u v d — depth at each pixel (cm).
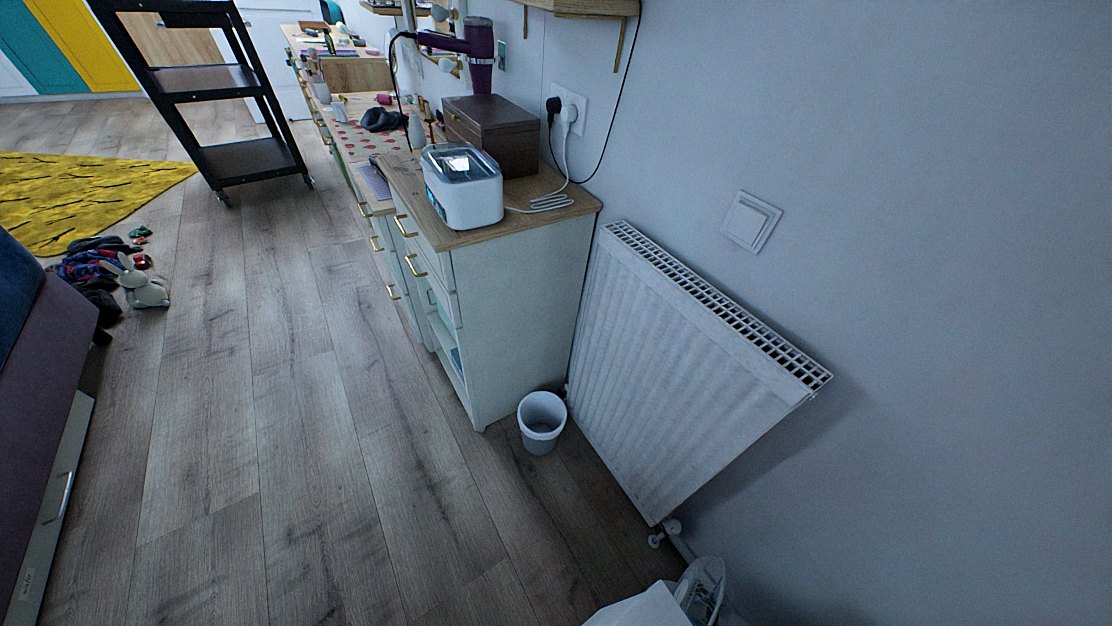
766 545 80.5
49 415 111.2
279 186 258.7
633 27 63.0
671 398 76.6
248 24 193.1
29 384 109.0
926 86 36.5
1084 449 36.0
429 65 155.1
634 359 83.9
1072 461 36.9
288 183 262.9
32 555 95.2
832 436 58.2
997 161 34.3
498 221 75.3
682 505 105.0
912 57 36.6
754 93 50.3
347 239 219.7
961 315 40.2
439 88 154.5
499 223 75.2
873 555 59.4
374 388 147.7
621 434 102.5
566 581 106.8
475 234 71.6
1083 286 32.6
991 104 33.4
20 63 311.9
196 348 154.4
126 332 157.2
